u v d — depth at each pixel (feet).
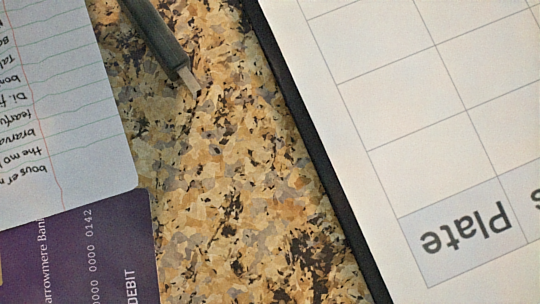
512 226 1.730
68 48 1.774
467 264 1.717
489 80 1.782
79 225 1.738
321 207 1.751
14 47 1.768
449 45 1.794
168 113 1.782
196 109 1.783
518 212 1.735
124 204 1.746
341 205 1.740
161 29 1.736
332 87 1.777
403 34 1.797
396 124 1.765
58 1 1.773
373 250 1.721
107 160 1.759
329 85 1.778
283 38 1.794
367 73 1.782
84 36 1.776
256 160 1.766
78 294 1.715
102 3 1.821
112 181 1.752
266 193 1.755
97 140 1.765
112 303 1.712
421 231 1.728
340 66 1.785
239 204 1.751
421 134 1.761
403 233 1.727
